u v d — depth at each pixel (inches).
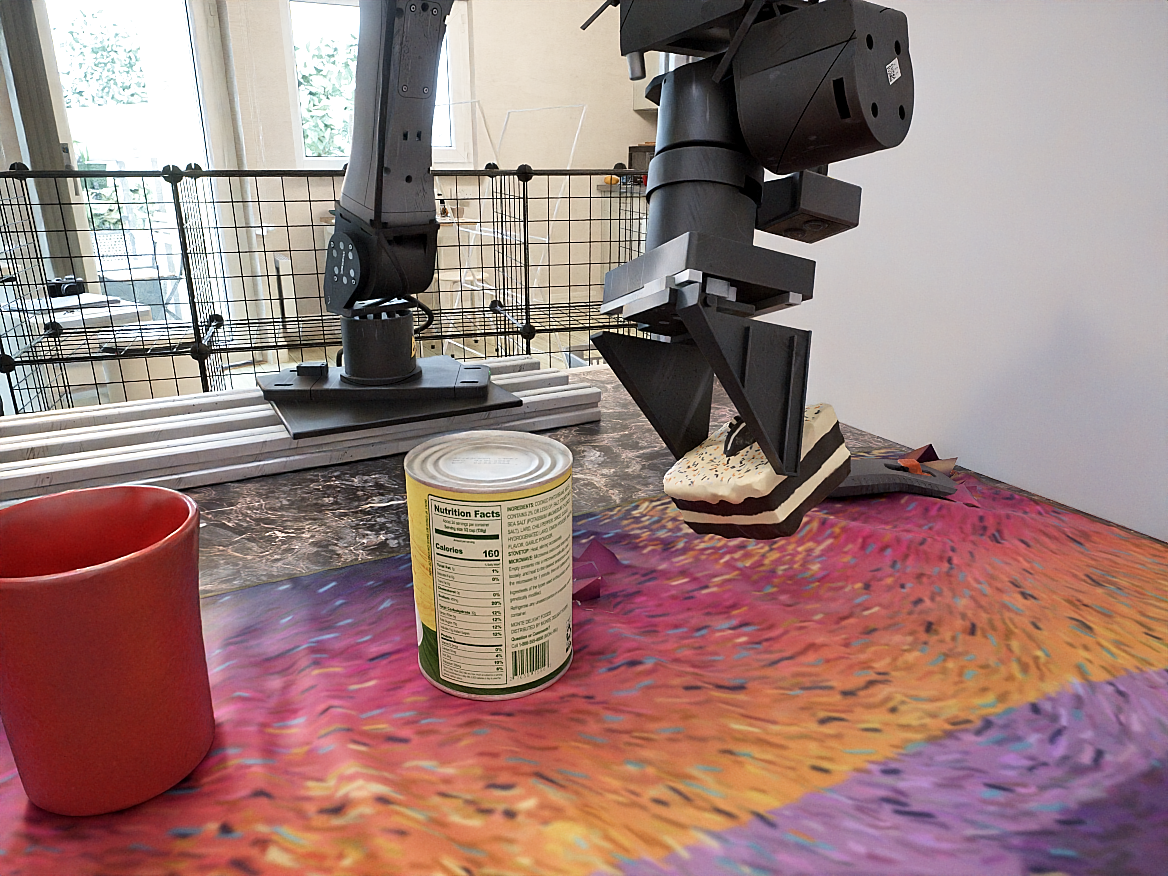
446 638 14.21
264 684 14.83
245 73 164.65
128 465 22.59
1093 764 12.98
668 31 15.68
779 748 13.31
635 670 15.04
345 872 10.97
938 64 24.00
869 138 14.42
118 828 11.69
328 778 12.56
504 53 215.78
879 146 14.65
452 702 14.39
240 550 19.96
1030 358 22.91
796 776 12.71
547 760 12.88
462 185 220.63
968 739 13.50
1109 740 13.52
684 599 17.74
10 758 12.84
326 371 28.74
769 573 18.88
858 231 27.58
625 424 29.39
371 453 25.86
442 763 12.95
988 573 18.91
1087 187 20.85
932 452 24.69
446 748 13.24
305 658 15.47
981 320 24.06
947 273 24.82
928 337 25.78
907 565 19.26
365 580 18.49
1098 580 18.62
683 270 14.91
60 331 76.01
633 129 240.10
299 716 14.00
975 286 24.06
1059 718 14.04
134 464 22.66
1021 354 23.13
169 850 11.32
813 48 14.25
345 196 25.20
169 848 11.35
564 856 11.08
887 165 26.13
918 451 24.91
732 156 16.05
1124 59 19.65
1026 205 22.33
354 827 11.60
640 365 18.40
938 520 21.57
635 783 12.56
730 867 11.08
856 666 15.30
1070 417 22.17
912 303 26.11
